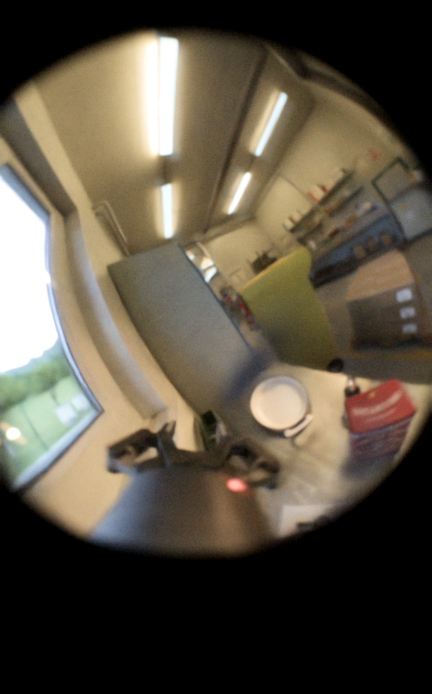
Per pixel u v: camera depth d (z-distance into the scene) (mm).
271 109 599
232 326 732
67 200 463
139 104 406
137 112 481
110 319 432
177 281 766
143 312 699
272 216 3249
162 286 748
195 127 857
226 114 725
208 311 740
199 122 797
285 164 1848
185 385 619
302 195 2060
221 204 2767
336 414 135
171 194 1825
